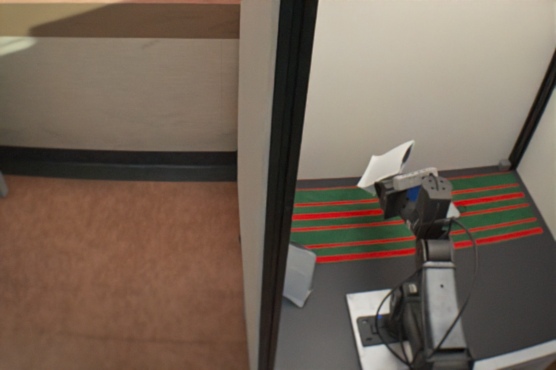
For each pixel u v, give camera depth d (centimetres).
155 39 197.0
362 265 115.4
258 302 62.7
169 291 178.5
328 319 102.0
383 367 91.0
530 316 103.5
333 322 101.4
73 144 220.9
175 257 192.7
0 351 140.2
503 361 93.6
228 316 172.9
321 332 99.0
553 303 106.4
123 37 194.3
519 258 118.7
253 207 63.3
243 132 90.9
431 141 137.6
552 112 130.8
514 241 123.6
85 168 225.9
